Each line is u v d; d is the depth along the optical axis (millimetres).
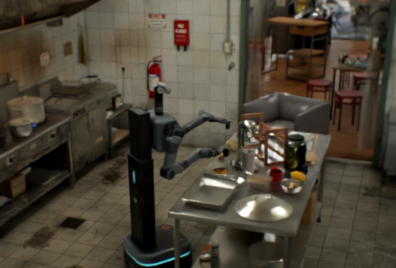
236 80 6611
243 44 6425
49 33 6377
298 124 5819
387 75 5982
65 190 5953
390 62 5942
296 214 3584
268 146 4598
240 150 4164
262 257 4158
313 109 6003
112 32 6977
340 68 7642
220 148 4261
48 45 6385
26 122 5227
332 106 7890
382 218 5241
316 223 5177
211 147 7015
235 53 6508
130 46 6953
